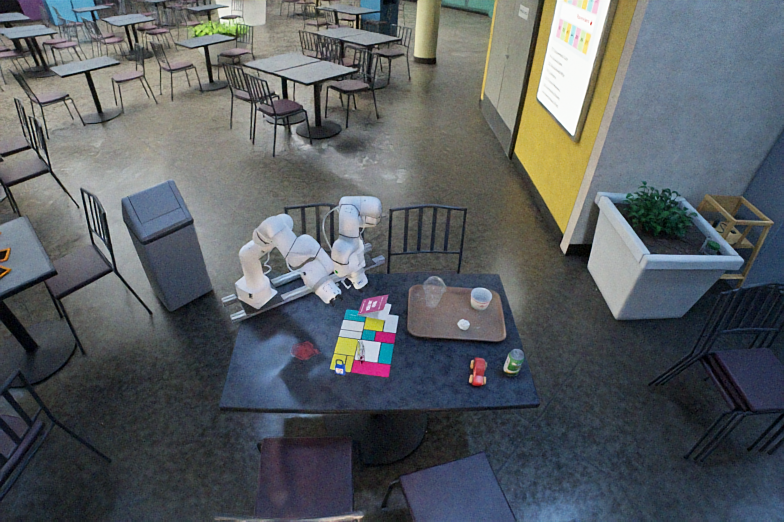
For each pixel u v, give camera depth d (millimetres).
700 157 2921
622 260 2808
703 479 2036
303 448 1698
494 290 2066
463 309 1957
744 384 1855
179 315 2811
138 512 1823
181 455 2068
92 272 2426
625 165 2963
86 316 2742
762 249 2972
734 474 2054
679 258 2471
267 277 1903
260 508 1495
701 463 2107
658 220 2701
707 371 2068
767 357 1988
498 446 2209
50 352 2445
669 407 2391
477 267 3338
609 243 2981
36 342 2466
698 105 2650
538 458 2155
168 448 2090
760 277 3177
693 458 2074
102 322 2712
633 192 3121
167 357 2540
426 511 1521
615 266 2914
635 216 2878
